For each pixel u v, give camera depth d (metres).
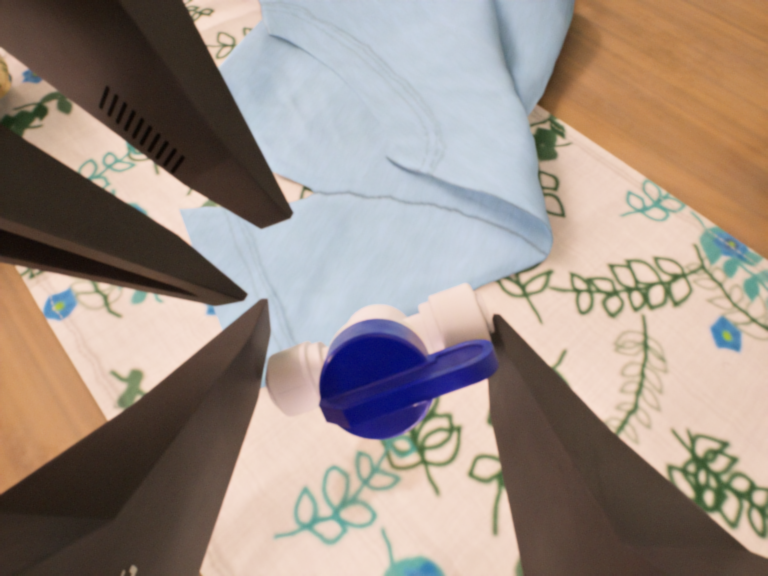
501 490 0.171
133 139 0.089
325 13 0.288
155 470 0.068
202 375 0.085
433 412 0.184
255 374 0.103
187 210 0.225
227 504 0.168
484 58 0.251
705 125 0.260
